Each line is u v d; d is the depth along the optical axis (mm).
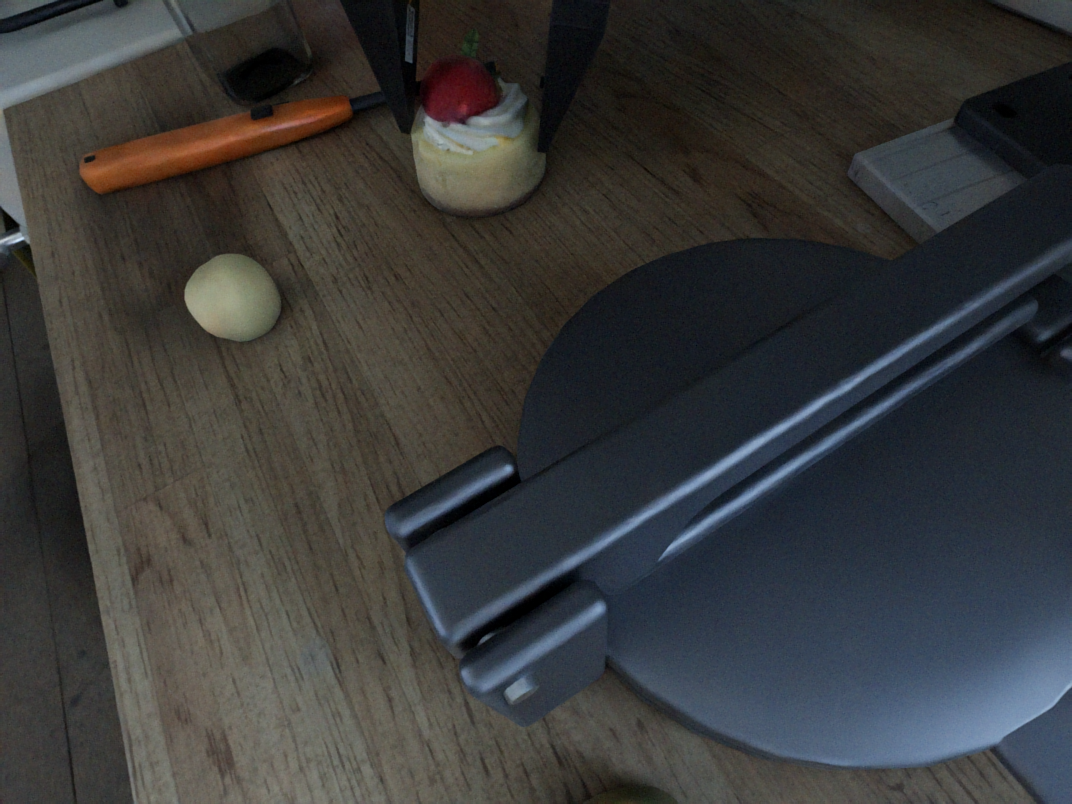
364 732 225
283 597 254
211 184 401
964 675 176
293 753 224
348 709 229
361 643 241
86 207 402
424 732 223
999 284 169
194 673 242
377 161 395
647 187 357
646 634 191
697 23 440
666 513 148
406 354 312
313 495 277
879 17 420
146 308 348
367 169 392
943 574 189
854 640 183
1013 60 382
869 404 210
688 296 255
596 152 378
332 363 314
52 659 1169
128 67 489
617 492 147
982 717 172
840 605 188
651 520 146
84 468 297
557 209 355
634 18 451
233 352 325
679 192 353
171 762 226
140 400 315
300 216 375
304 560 261
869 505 202
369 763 220
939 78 381
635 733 216
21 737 1103
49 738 1097
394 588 251
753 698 179
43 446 1427
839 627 185
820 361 161
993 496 200
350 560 259
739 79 401
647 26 444
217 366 321
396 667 235
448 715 225
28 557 1284
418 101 425
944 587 188
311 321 330
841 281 251
